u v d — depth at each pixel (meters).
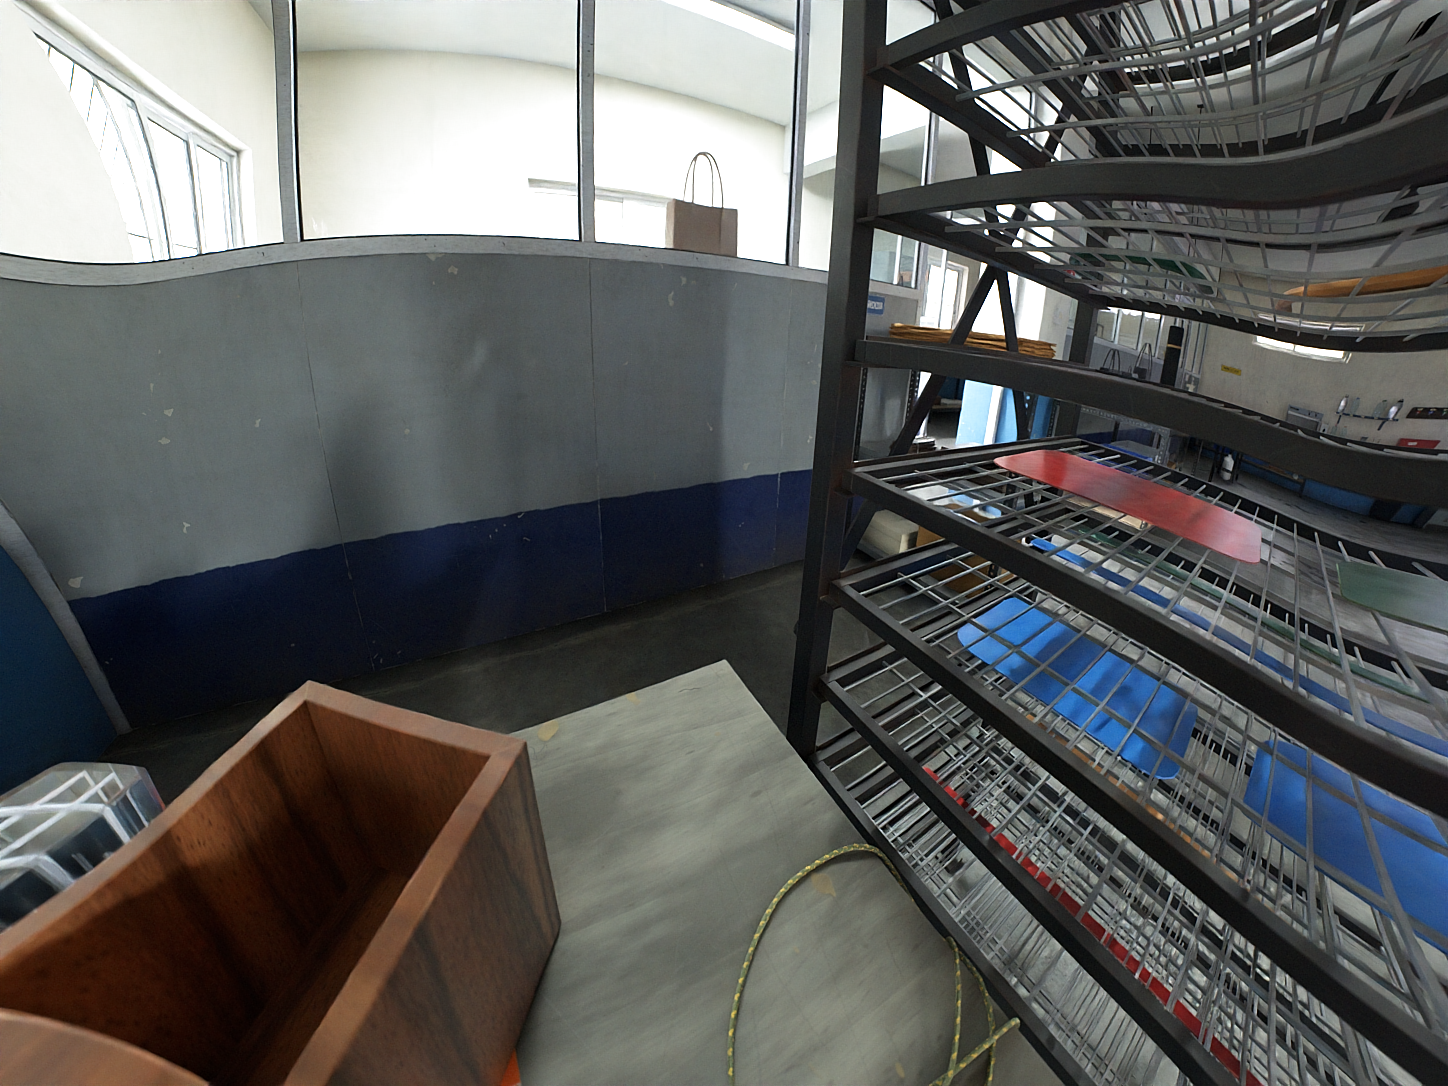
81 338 0.851
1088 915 0.471
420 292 1.327
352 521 1.404
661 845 0.304
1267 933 0.164
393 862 0.247
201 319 1.009
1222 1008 0.351
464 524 1.604
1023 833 0.698
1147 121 0.295
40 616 0.925
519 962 0.203
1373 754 0.133
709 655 1.797
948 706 1.583
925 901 0.408
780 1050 0.206
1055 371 0.260
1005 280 0.559
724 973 0.238
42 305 0.806
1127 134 3.160
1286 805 0.329
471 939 0.164
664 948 0.248
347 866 0.238
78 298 0.831
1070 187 0.230
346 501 1.378
